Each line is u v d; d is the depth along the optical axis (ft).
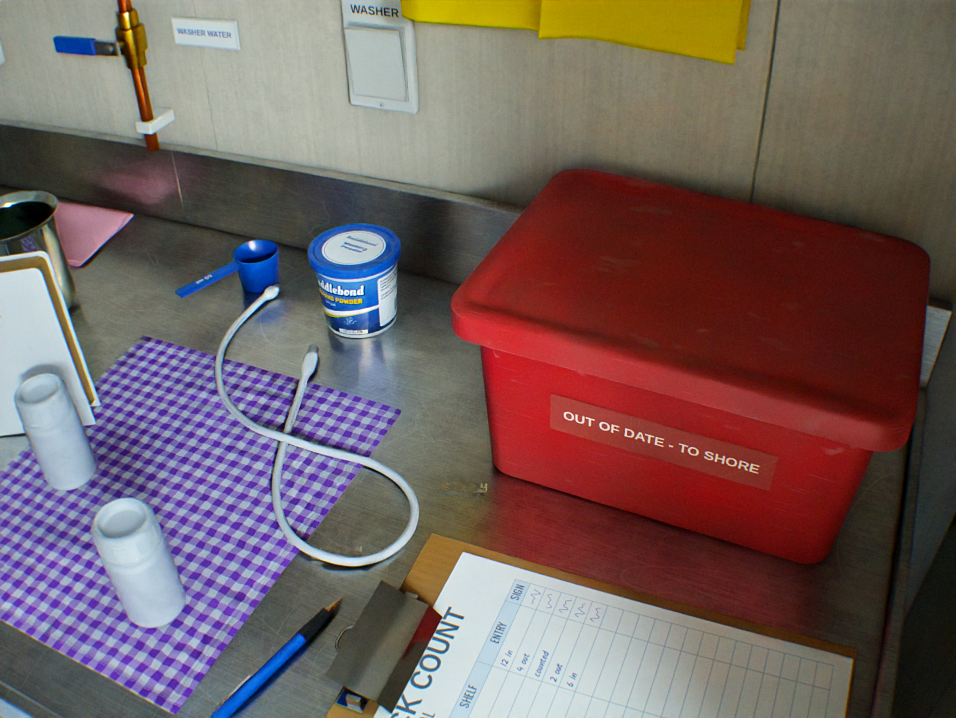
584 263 2.332
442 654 2.070
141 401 2.781
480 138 2.944
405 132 3.045
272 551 2.322
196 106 3.339
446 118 2.949
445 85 2.876
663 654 2.057
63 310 2.534
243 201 3.422
